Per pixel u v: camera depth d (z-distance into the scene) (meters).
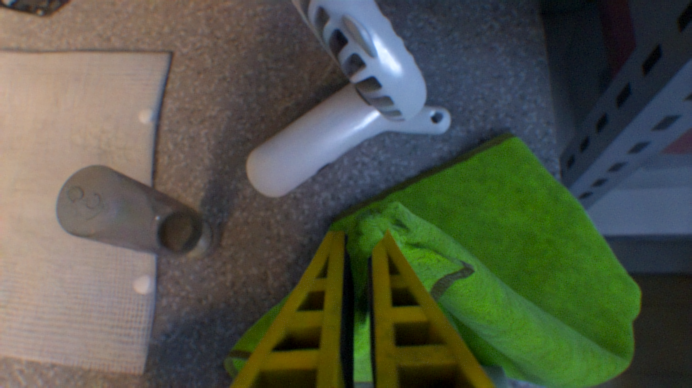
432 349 0.069
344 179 0.277
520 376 0.207
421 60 0.289
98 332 0.281
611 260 0.227
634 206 0.583
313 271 0.089
